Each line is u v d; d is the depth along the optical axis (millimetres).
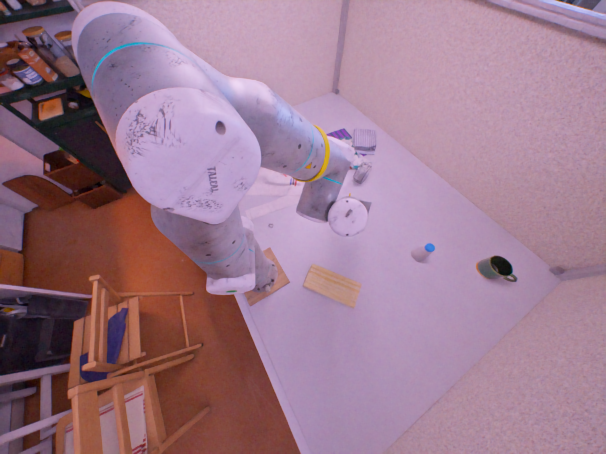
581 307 653
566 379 481
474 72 791
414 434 605
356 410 660
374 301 819
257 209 1035
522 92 706
